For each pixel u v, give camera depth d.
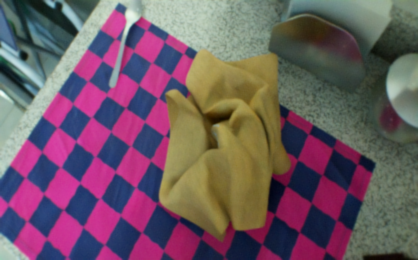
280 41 0.440
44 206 0.417
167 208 0.404
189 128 0.377
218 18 0.491
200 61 0.429
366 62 0.459
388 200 0.402
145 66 0.471
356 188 0.407
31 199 0.420
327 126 0.434
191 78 0.437
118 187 0.420
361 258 0.384
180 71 0.466
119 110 0.452
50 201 0.418
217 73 0.400
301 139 0.429
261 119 0.369
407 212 0.397
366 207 0.401
